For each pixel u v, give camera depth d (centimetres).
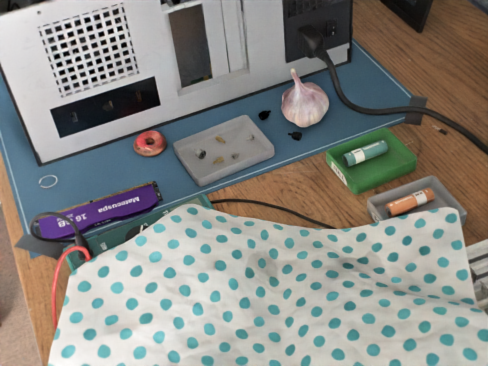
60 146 78.9
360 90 84.3
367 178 73.5
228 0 76.9
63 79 73.6
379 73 86.4
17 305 168.3
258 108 83.4
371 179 71.4
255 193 73.6
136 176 76.7
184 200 69.3
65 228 71.0
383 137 77.5
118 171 77.5
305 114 77.7
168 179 76.0
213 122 82.2
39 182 77.0
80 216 72.1
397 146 75.7
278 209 71.7
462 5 96.1
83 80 75.8
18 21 67.2
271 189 73.9
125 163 78.4
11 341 161.1
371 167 74.6
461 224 67.5
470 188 71.6
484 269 62.8
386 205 68.8
